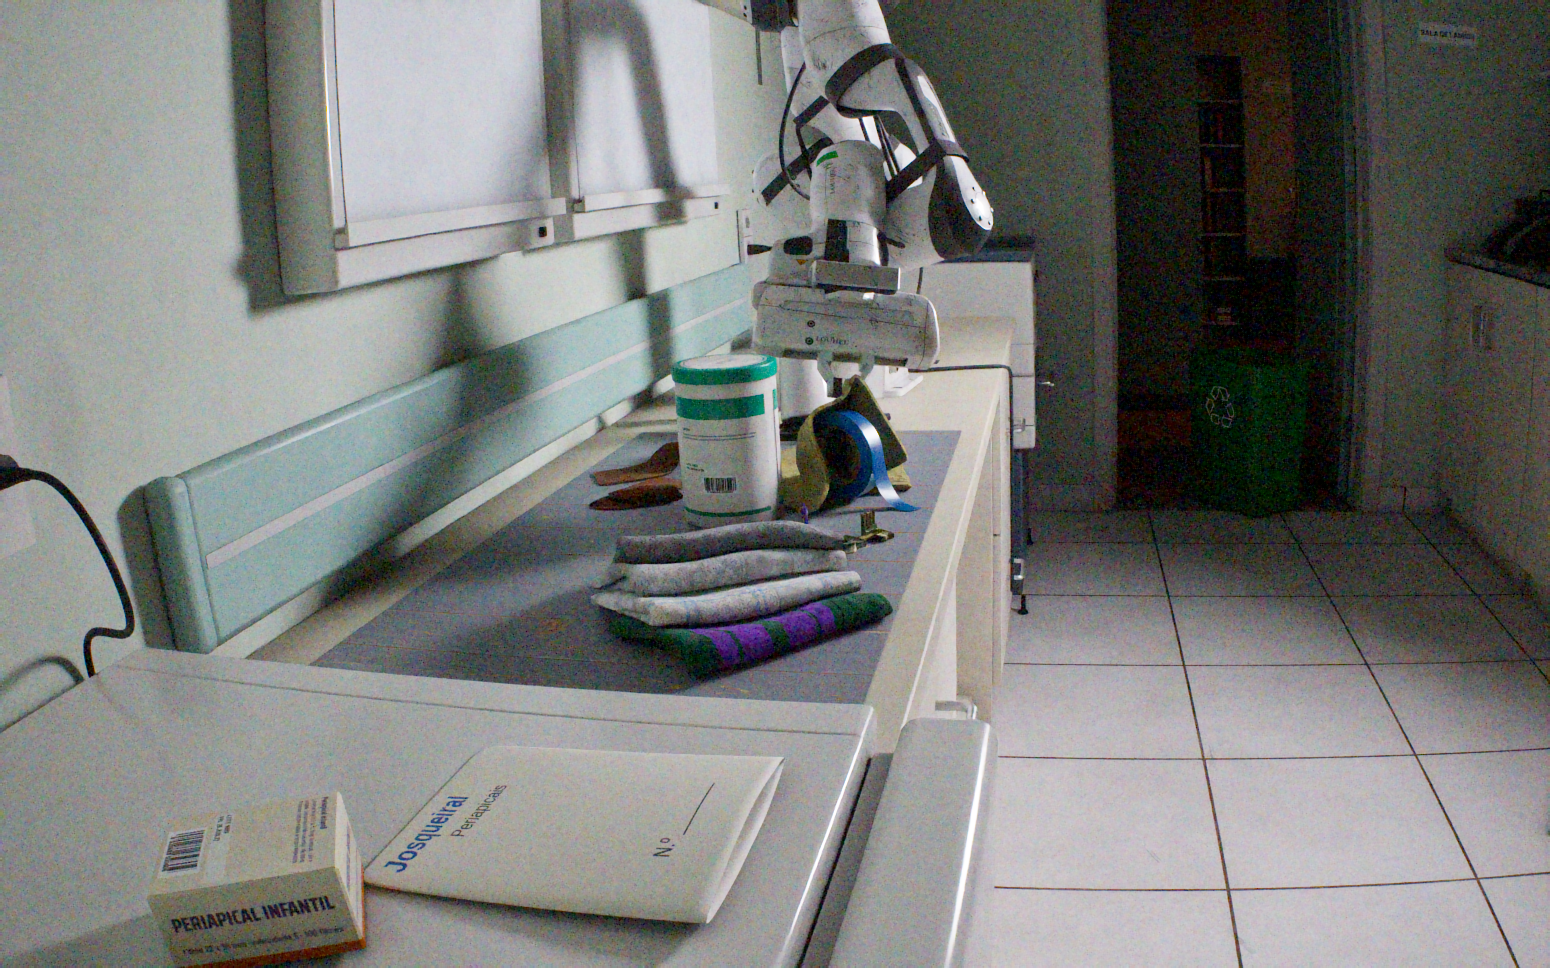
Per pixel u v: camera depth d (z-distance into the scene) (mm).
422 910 427
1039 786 2095
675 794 494
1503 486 2832
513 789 514
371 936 408
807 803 504
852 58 1318
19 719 625
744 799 482
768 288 1242
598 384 1560
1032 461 3753
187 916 367
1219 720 2278
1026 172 3494
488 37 1132
